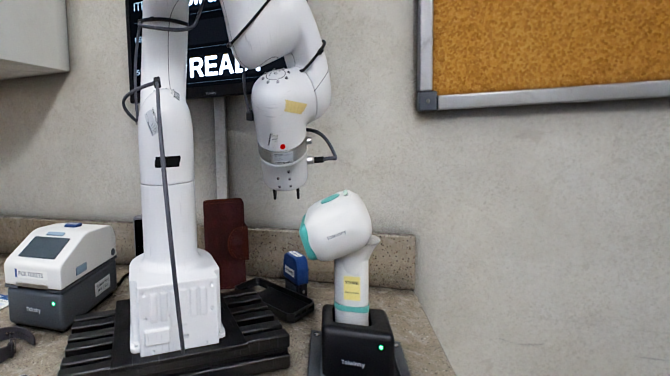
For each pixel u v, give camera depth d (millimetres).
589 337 632
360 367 444
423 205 702
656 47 564
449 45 654
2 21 752
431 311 712
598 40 586
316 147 759
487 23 633
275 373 492
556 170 629
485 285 678
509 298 667
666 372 602
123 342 484
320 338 553
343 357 450
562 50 602
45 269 612
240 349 466
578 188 621
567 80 603
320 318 622
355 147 734
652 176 588
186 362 466
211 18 738
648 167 589
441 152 684
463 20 644
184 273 479
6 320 673
